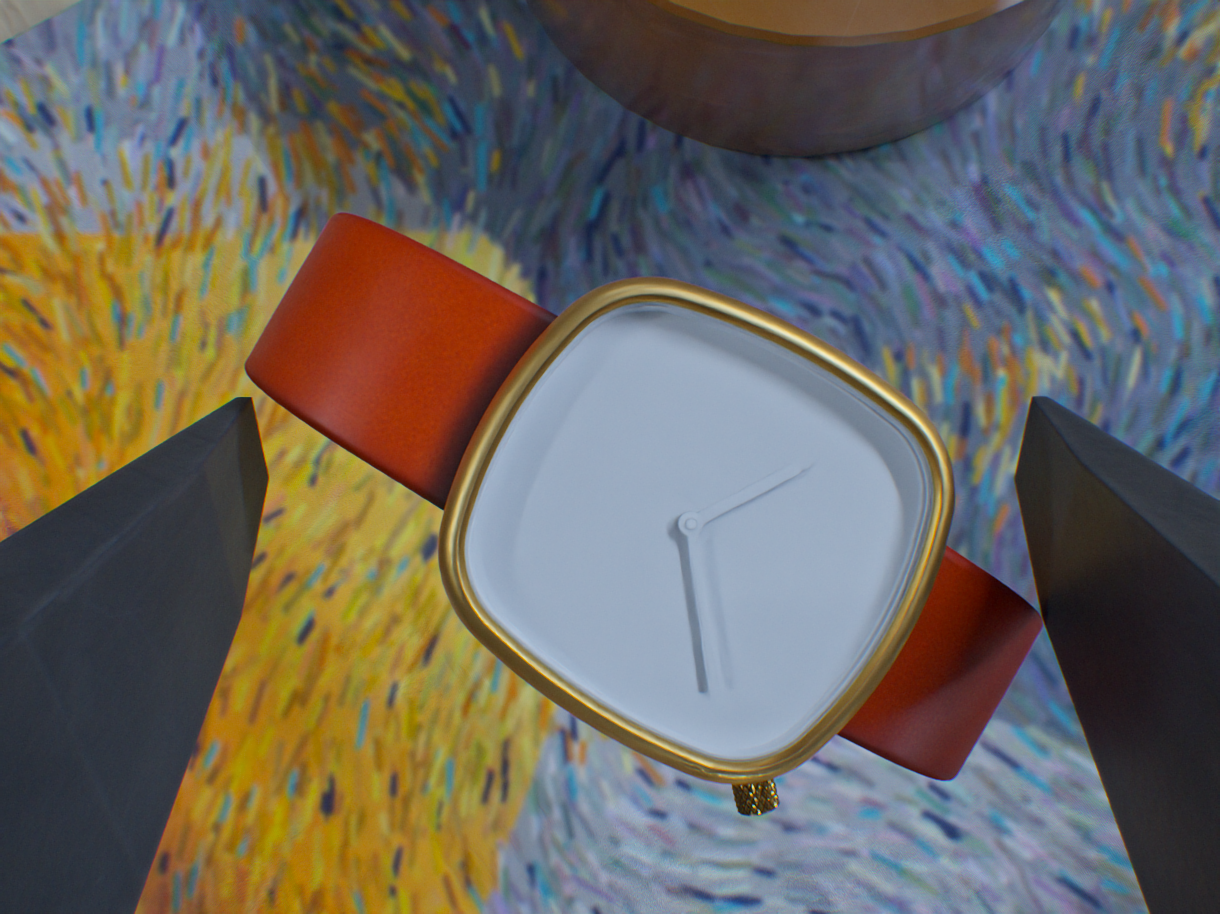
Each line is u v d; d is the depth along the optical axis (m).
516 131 0.216
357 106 0.217
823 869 0.205
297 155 0.217
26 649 0.087
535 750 0.208
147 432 0.213
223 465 0.116
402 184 0.216
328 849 0.207
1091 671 0.111
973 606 0.115
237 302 0.215
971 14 0.166
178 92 0.218
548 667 0.107
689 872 0.206
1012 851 0.205
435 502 0.111
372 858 0.207
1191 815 0.097
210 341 0.214
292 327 0.118
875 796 0.206
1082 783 0.205
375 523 0.211
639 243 0.214
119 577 0.099
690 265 0.213
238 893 0.207
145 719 0.105
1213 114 0.213
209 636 0.115
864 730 0.114
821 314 0.212
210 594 0.115
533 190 0.215
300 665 0.210
